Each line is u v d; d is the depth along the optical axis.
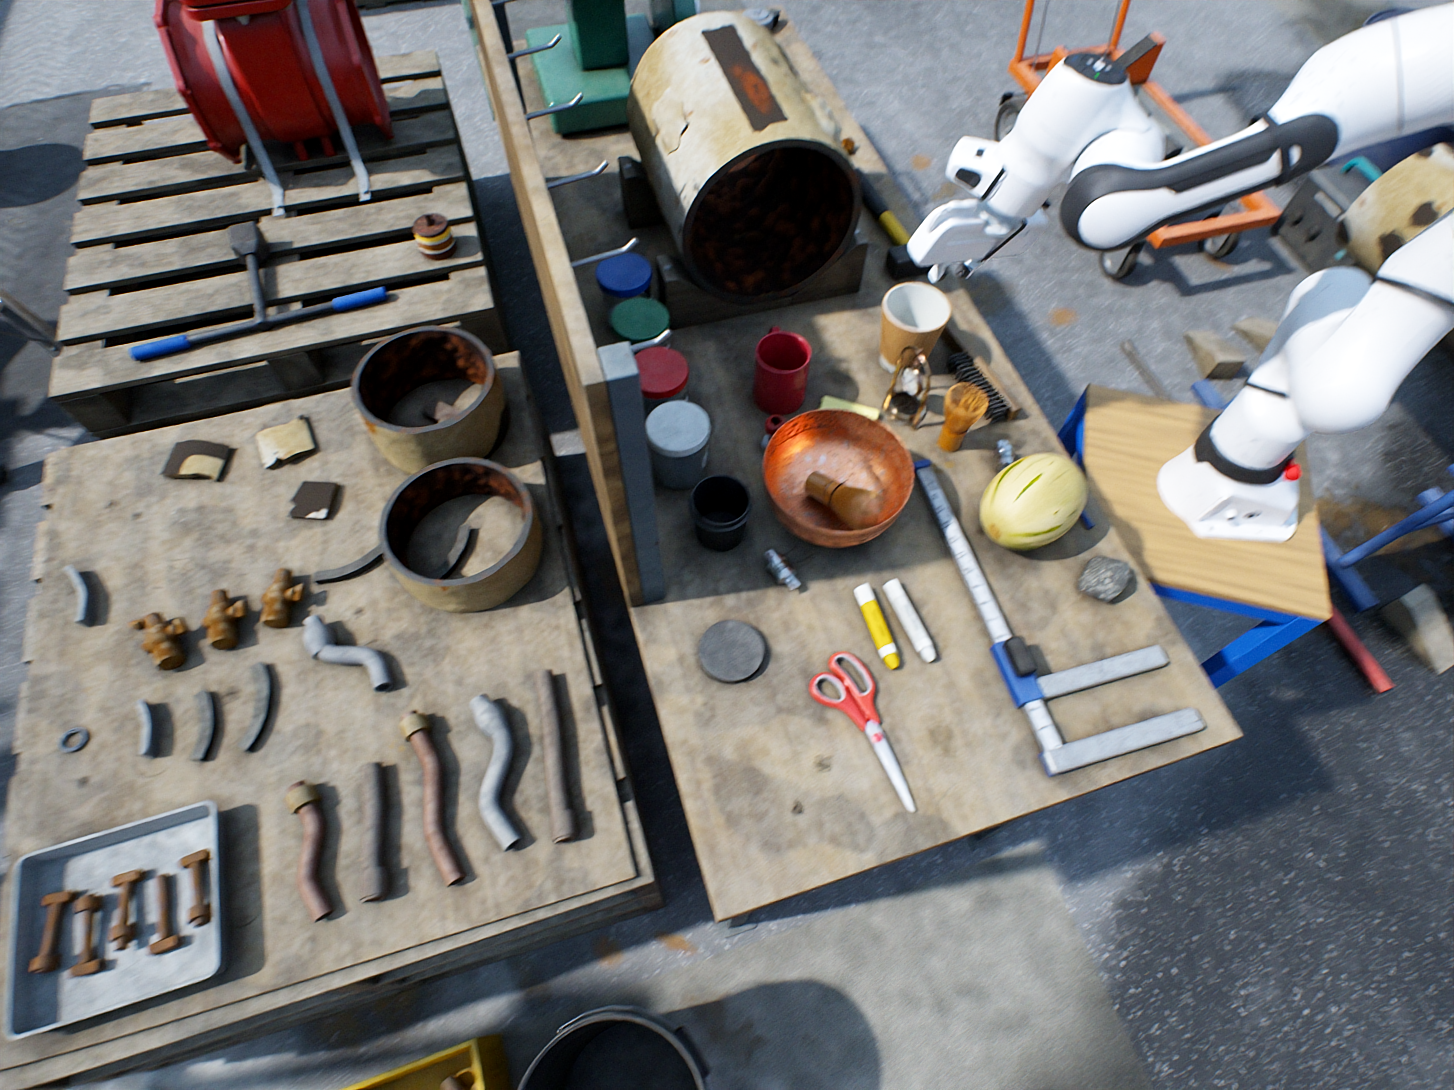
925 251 1.025
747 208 1.385
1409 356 0.932
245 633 1.475
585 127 1.531
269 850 1.291
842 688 0.998
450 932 1.241
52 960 1.176
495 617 1.508
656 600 1.060
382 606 1.511
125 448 1.670
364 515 1.608
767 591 1.074
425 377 1.759
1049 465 1.047
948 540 1.108
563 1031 1.236
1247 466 1.177
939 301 1.213
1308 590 1.237
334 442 1.695
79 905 1.206
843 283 1.331
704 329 1.306
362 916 1.248
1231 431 1.164
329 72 1.917
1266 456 1.150
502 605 1.520
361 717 1.405
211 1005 1.181
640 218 1.405
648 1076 1.513
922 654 1.025
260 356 1.798
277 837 1.301
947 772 0.961
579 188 1.472
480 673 1.452
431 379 1.778
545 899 1.269
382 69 2.352
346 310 1.867
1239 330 2.542
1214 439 1.200
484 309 1.884
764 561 1.096
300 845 1.296
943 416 1.232
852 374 1.268
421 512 1.591
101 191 2.049
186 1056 1.385
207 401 1.885
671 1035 1.238
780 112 1.088
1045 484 1.029
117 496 1.612
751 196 1.395
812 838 0.919
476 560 1.566
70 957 1.201
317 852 1.270
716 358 1.275
